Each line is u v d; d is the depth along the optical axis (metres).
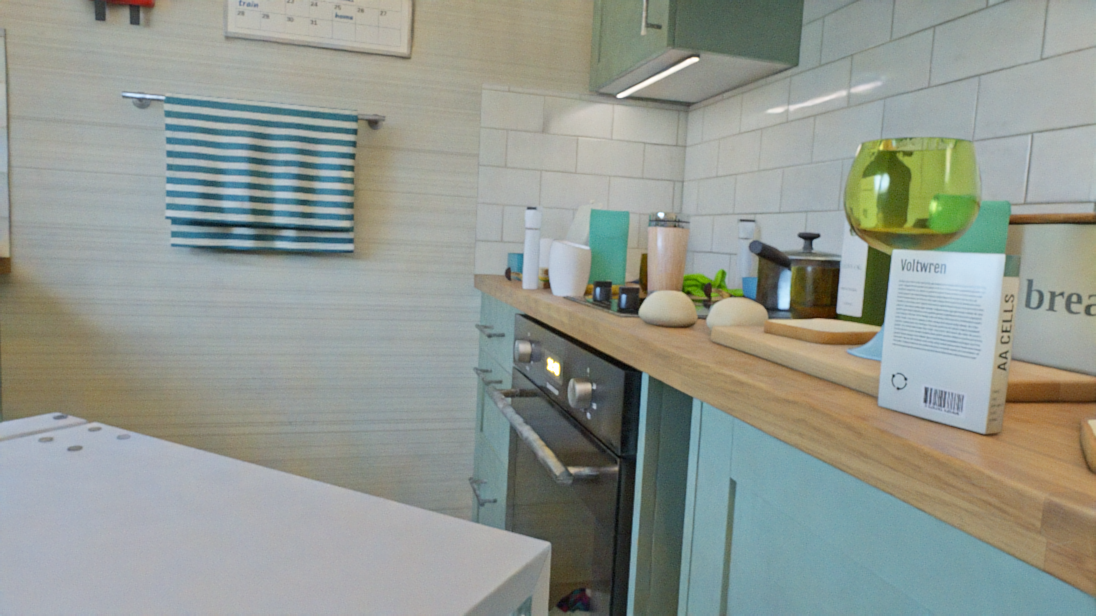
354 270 1.819
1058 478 0.352
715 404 0.625
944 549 0.406
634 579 0.842
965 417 0.438
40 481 0.421
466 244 1.890
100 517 0.375
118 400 1.702
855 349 0.625
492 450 1.705
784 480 0.557
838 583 0.505
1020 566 0.360
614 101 1.950
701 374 0.652
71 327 1.659
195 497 0.409
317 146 1.692
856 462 0.450
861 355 0.604
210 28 1.672
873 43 1.297
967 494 0.369
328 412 1.839
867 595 0.476
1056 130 0.953
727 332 0.752
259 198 1.667
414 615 0.295
